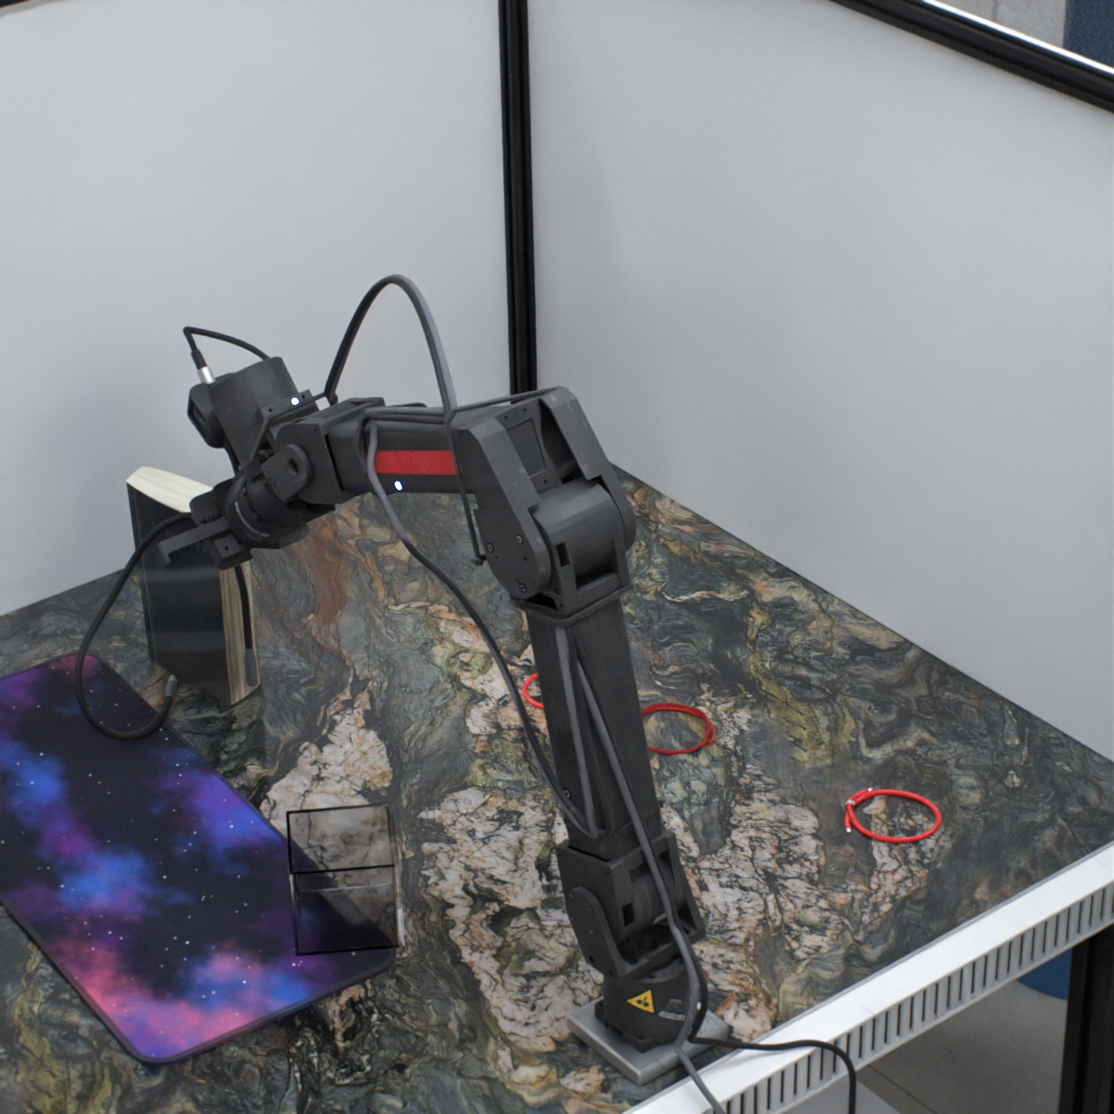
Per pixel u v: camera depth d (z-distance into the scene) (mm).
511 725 2424
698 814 2314
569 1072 2059
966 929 2190
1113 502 2261
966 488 2394
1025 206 2229
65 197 2452
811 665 2492
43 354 2502
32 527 2567
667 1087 2043
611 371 2745
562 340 2793
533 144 2722
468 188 2724
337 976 2147
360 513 2724
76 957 2172
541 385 2848
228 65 2502
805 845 2277
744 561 2638
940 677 2473
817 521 2569
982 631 2439
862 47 2316
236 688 2455
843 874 2245
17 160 2409
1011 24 3195
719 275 2563
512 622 2559
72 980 2149
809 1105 2766
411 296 1996
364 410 2042
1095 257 2188
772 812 2315
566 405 1950
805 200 2435
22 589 2588
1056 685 2387
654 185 2594
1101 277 2190
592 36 2593
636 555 2651
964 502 2402
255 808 2326
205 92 2498
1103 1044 2410
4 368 2483
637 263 2654
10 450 2520
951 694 2451
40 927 2203
